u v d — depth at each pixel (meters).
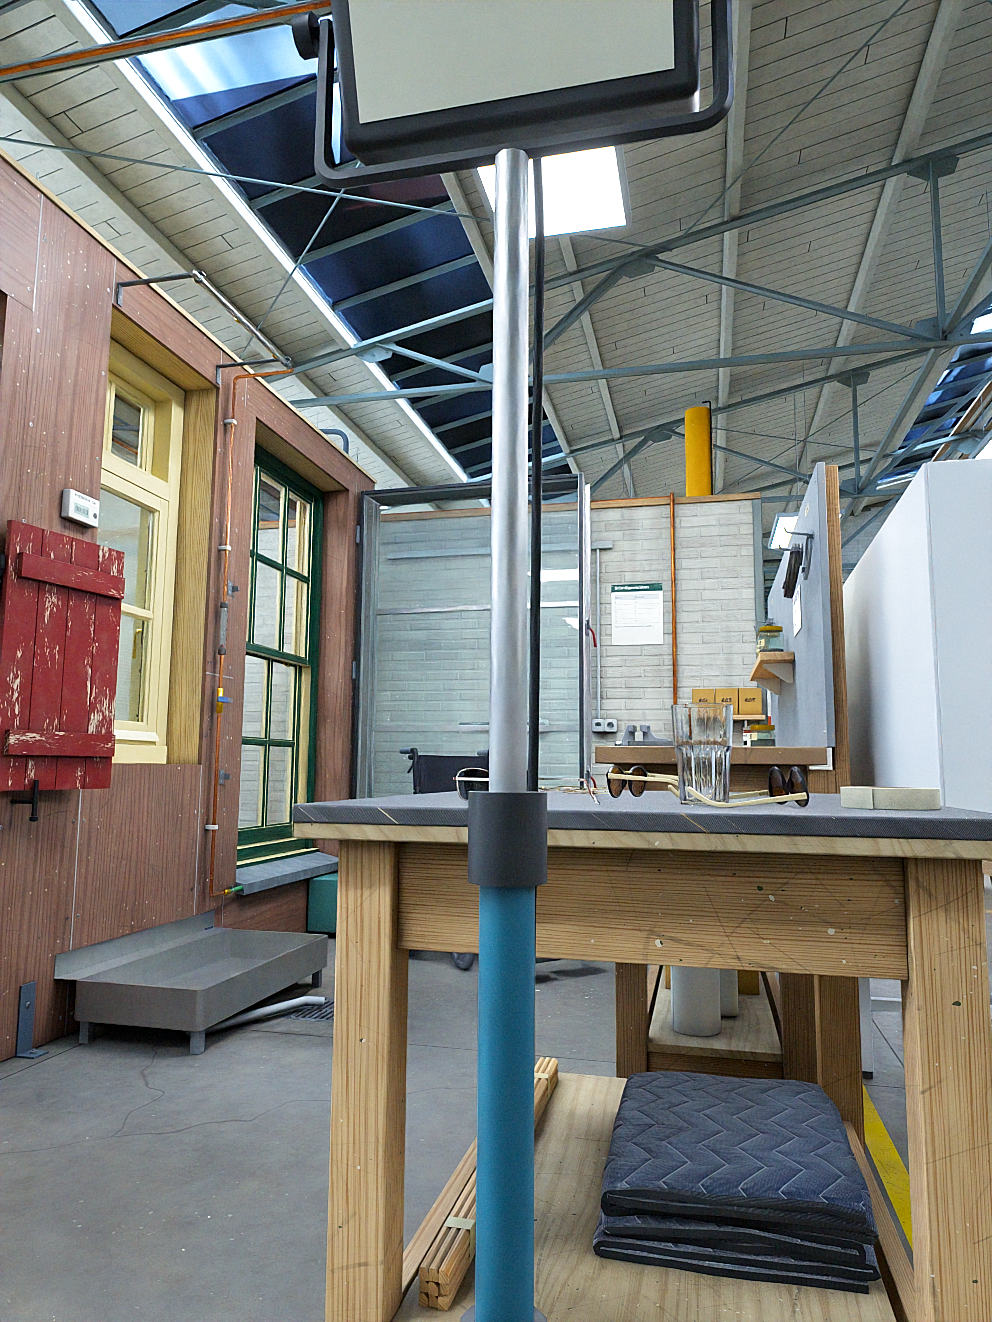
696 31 0.526
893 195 6.288
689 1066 2.028
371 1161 1.008
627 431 9.761
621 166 3.488
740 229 6.520
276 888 4.153
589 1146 1.480
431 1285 1.034
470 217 5.483
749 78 5.098
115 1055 2.598
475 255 6.246
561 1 0.534
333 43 0.595
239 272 5.805
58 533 2.688
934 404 11.152
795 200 6.100
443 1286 1.035
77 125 4.452
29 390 2.681
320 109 0.586
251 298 6.095
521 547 0.514
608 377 6.272
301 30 0.590
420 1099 2.277
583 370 8.150
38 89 4.214
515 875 0.478
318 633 5.043
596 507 5.302
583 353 7.839
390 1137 1.020
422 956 4.011
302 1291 1.438
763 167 5.892
